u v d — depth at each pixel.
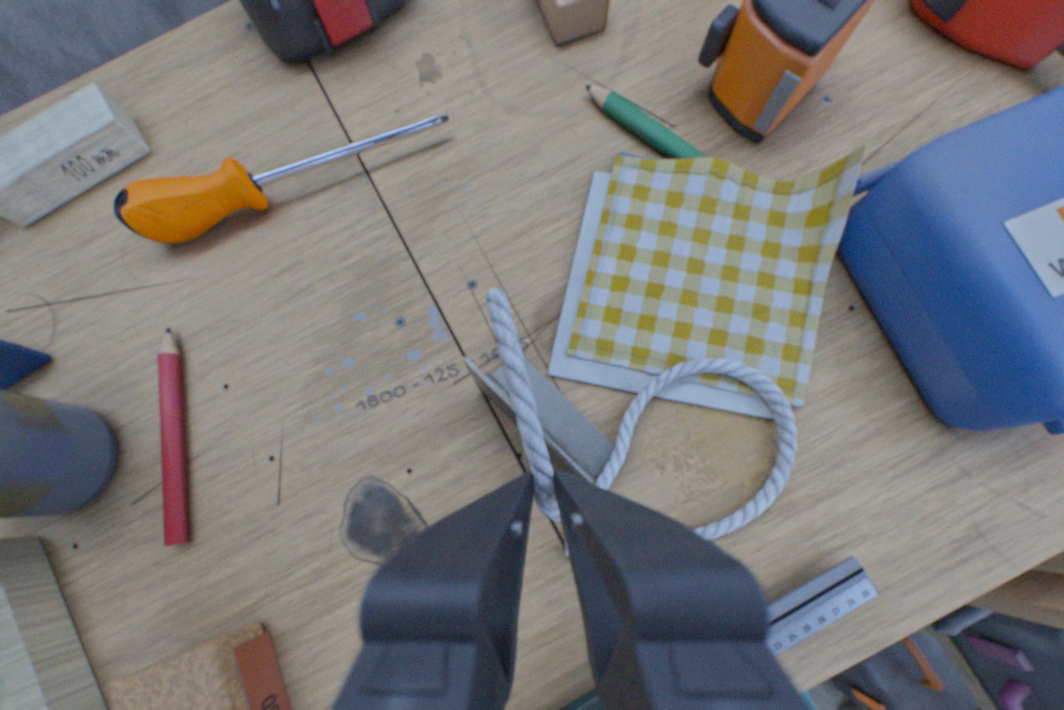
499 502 0.070
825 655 0.146
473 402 0.167
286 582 0.161
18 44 0.288
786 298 0.161
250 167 0.189
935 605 0.146
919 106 0.174
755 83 0.157
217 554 0.164
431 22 0.195
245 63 0.198
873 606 0.147
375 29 0.196
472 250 0.177
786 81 0.147
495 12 0.194
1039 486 0.150
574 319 0.166
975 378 0.134
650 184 0.172
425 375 0.170
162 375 0.168
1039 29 0.160
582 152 0.180
